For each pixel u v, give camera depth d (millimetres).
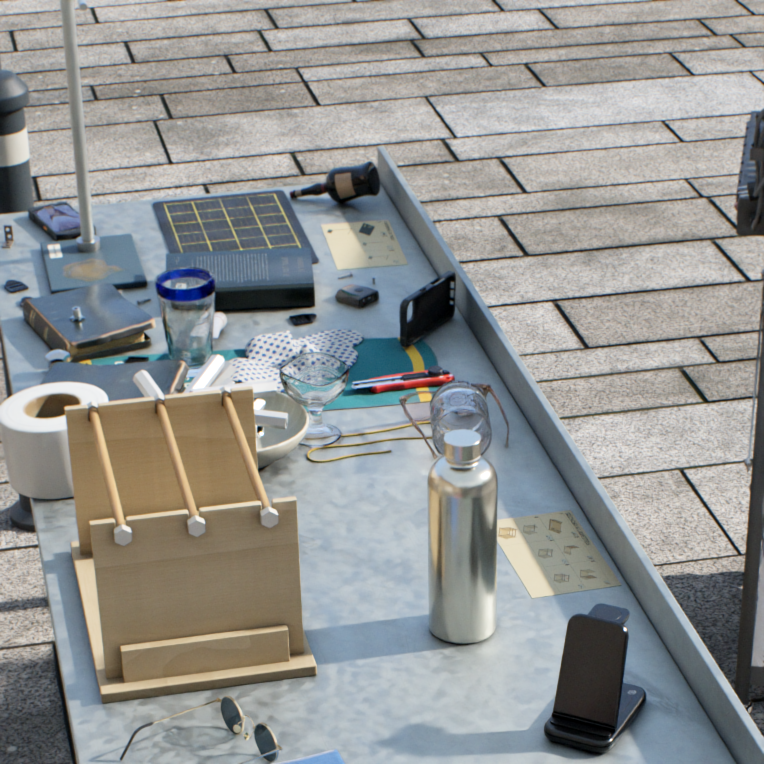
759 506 3658
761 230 3518
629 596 2840
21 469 3057
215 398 2834
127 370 3330
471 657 2723
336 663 2714
